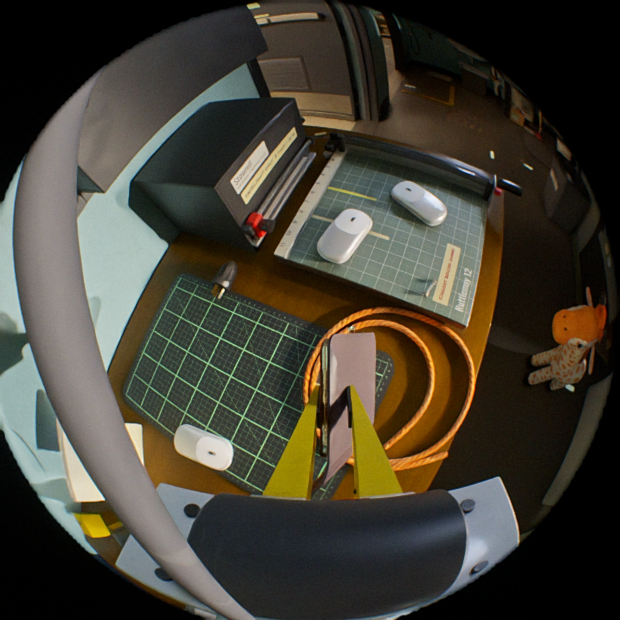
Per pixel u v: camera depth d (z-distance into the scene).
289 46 1.108
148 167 0.425
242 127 0.400
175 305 0.541
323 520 0.053
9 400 0.248
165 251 0.603
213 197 0.386
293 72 1.363
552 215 1.089
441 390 0.402
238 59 0.339
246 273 0.532
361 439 0.141
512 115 1.396
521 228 1.182
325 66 1.229
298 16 0.739
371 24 0.815
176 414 0.471
